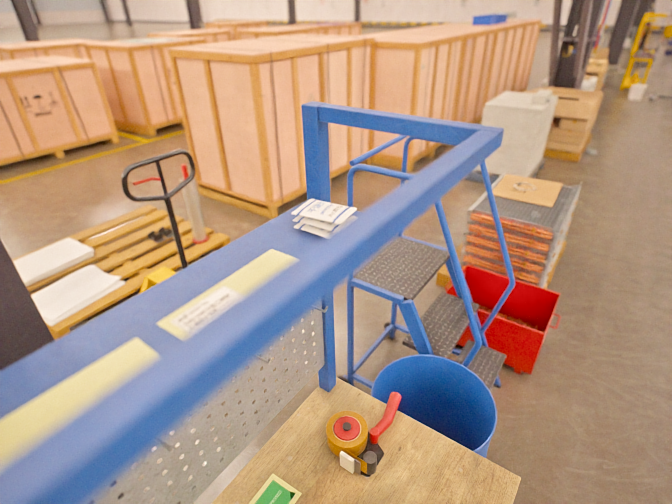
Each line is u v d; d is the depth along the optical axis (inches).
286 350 39.27
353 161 61.71
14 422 17.08
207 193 174.67
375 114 29.11
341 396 48.86
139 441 8.41
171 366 9.25
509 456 74.99
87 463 7.53
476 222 108.34
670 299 112.71
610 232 144.92
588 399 85.28
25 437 16.48
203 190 175.39
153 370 9.16
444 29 232.94
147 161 73.16
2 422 17.09
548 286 118.59
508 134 170.95
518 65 303.19
